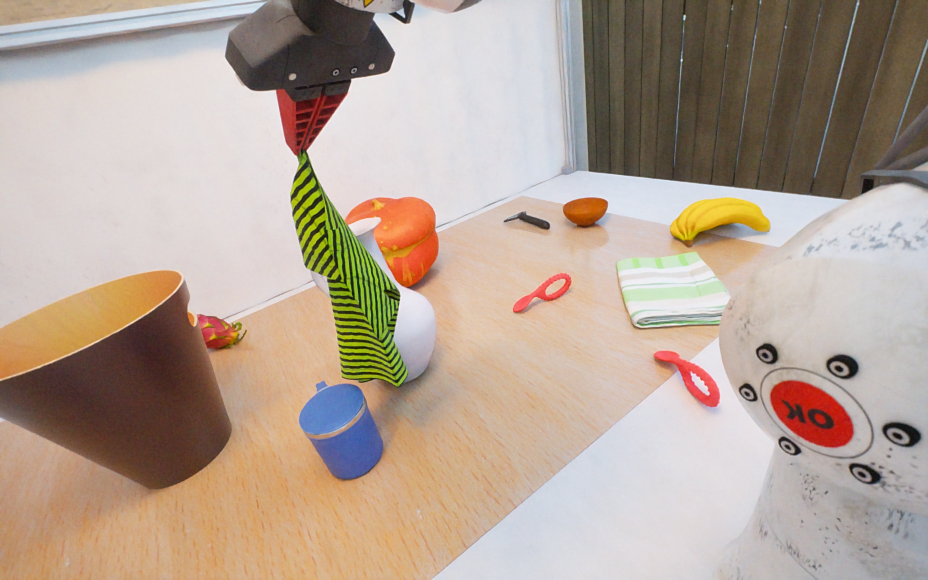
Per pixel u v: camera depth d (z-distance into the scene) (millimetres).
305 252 441
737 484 436
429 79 1149
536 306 806
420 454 553
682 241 913
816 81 2239
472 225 1269
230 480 581
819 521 227
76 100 780
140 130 843
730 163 2787
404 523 473
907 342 107
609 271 865
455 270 1019
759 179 2685
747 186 2765
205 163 924
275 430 651
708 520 412
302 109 338
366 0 241
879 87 2050
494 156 1363
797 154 2454
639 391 570
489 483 495
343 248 422
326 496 526
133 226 891
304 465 577
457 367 694
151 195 890
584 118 1733
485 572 412
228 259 1011
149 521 548
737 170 2773
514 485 486
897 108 2031
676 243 911
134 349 475
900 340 108
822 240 136
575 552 411
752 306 146
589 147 3721
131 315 642
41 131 766
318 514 505
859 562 216
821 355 122
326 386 561
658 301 716
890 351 109
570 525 435
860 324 114
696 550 391
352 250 438
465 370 684
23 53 723
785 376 132
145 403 506
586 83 3453
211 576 465
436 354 738
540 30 1296
